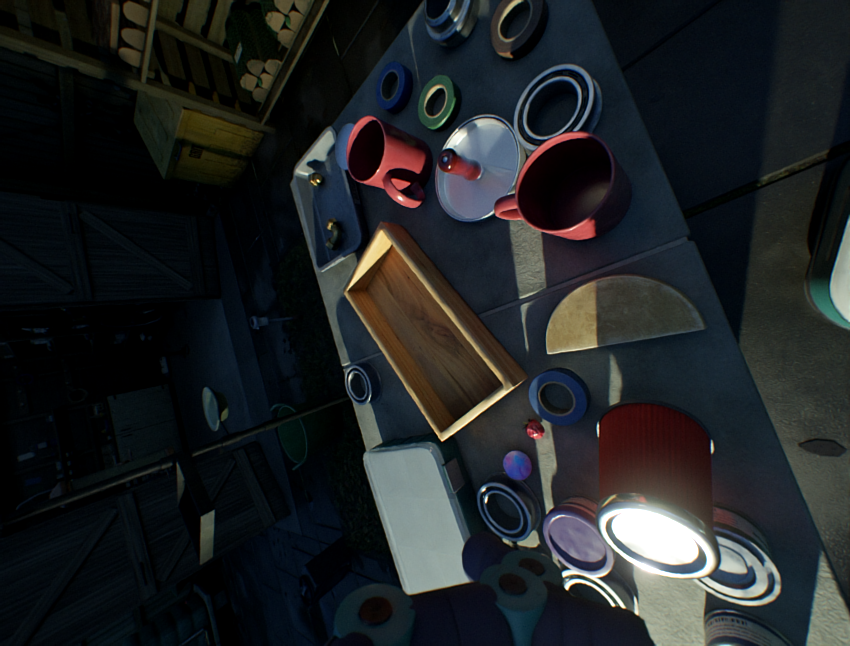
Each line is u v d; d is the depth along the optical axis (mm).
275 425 1162
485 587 64
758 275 804
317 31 1815
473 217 424
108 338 5172
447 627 56
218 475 2806
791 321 778
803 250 751
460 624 57
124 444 4813
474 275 442
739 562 265
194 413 4781
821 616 266
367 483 2051
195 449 981
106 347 5264
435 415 468
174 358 5190
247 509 2735
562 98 343
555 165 314
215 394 1115
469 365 454
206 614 4764
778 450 271
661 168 298
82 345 5073
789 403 797
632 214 316
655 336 293
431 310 486
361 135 439
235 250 2981
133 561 2191
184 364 4803
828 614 263
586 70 326
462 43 410
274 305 2598
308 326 2276
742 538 261
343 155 491
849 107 685
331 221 603
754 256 804
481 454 473
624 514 231
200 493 787
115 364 5271
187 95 1840
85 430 4826
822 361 754
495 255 418
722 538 269
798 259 758
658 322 291
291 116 2089
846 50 679
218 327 3564
